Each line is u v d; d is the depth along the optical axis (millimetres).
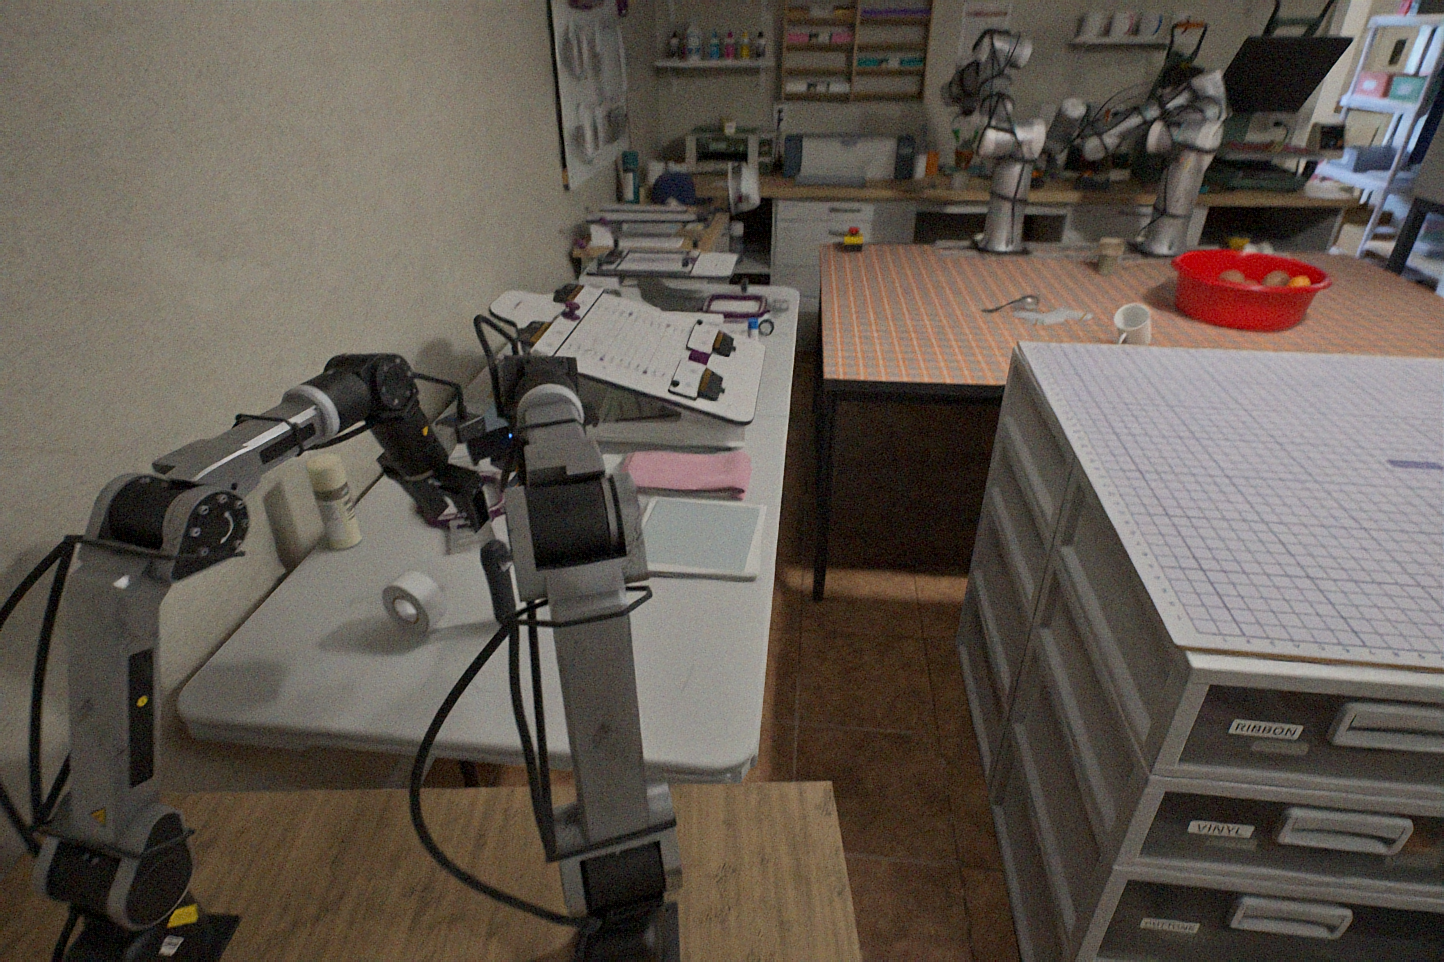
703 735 943
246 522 651
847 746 1853
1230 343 2121
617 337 1649
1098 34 3569
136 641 597
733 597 1164
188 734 1089
